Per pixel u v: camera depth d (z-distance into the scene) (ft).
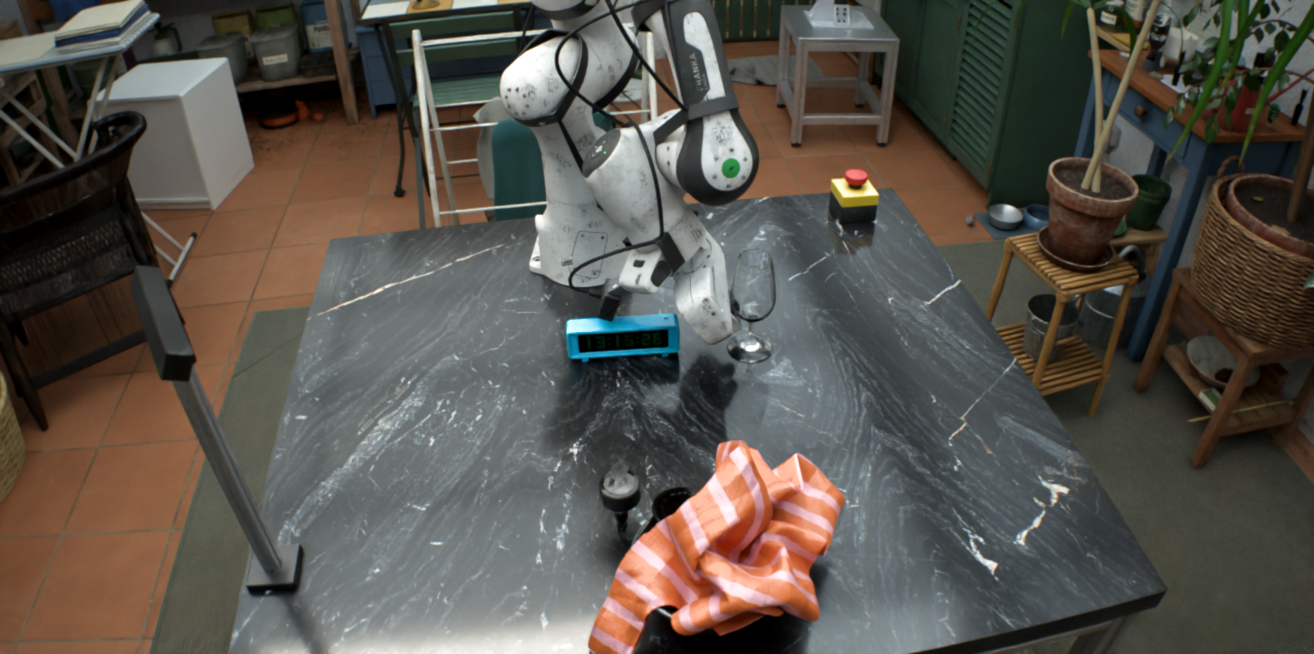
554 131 3.961
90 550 6.194
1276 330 5.918
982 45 9.806
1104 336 8.072
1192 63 5.987
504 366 4.046
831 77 12.537
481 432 3.696
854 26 11.036
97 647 5.478
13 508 6.499
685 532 2.630
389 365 4.055
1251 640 5.407
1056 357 7.156
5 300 6.629
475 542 3.218
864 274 4.621
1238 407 6.713
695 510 2.631
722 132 3.243
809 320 4.303
